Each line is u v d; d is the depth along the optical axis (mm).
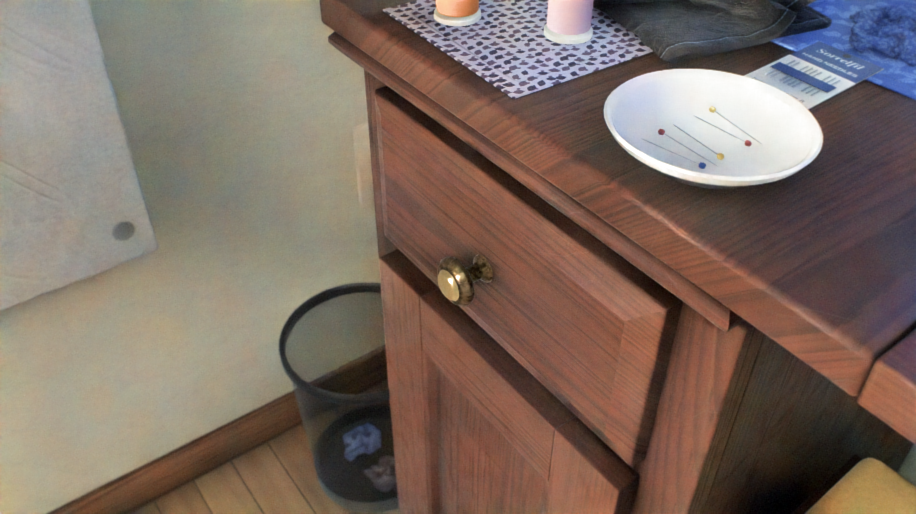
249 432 1162
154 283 946
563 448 541
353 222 1086
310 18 887
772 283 330
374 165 660
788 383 474
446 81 467
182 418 1085
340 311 1162
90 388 968
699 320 413
